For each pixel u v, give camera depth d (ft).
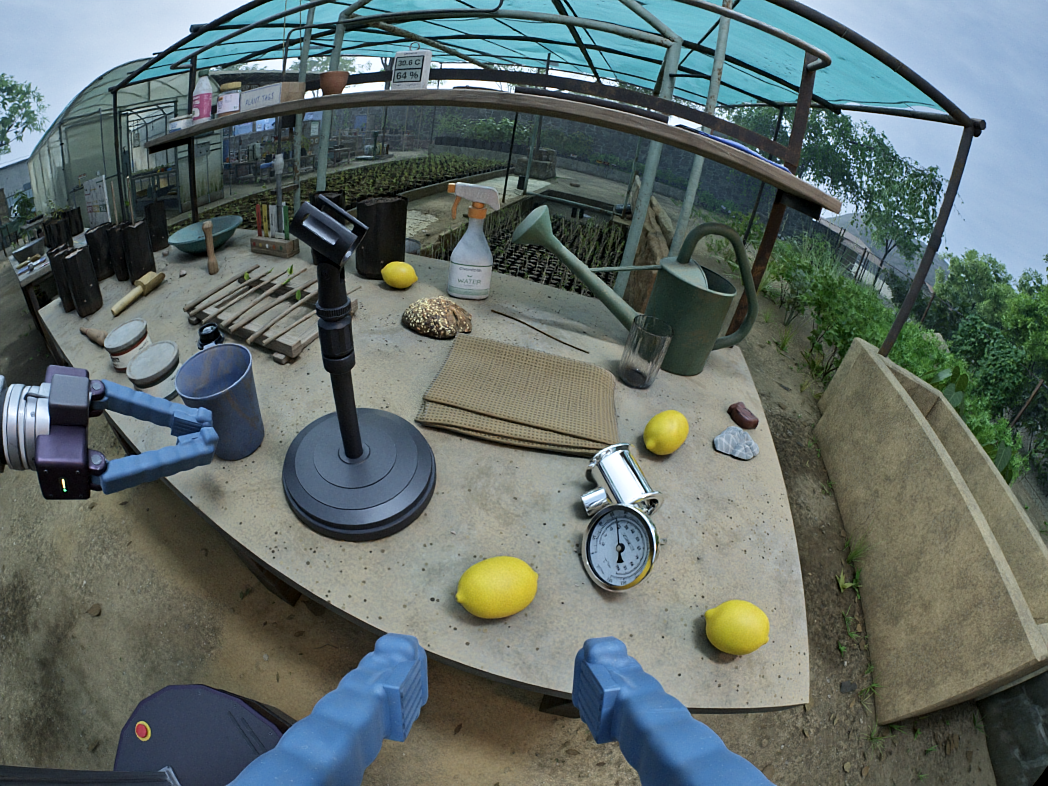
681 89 20.203
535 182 25.330
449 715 2.304
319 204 0.773
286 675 2.236
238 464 1.180
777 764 1.597
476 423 1.498
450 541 1.133
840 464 4.934
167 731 0.965
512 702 2.481
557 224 15.956
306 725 0.181
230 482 1.109
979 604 1.117
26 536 1.715
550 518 1.255
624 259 5.400
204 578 2.701
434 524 1.174
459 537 1.150
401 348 1.931
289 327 1.711
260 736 1.274
